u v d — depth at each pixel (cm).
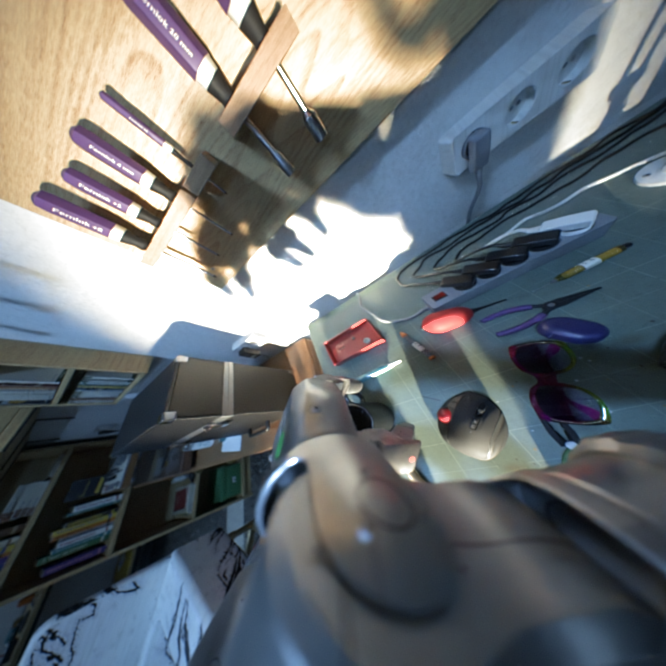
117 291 39.7
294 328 68.7
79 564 100.6
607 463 6.6
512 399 28.6
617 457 6.9
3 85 17.1
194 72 17.0
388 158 30.8
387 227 41.8
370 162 30.7
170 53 16.3
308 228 37.8
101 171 23.0
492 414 27.1
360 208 36.8
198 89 19.7
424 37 20.3
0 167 21.0
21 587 90.0
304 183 29.1
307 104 22.3
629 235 27.7
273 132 23.6
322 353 56.9
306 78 20.7
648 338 23.4
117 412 98.2
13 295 35.4
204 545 75.2
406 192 36.2
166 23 14.8
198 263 36.1
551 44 23.8
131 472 99.1
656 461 6.1
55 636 50.5
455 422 28.1
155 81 18.7
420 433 34.1
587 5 22.4
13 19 15.0
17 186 22.5
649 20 24.6
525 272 33.4
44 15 15.1
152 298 43.2
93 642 54.6
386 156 30.5
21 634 142.7
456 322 34.0
